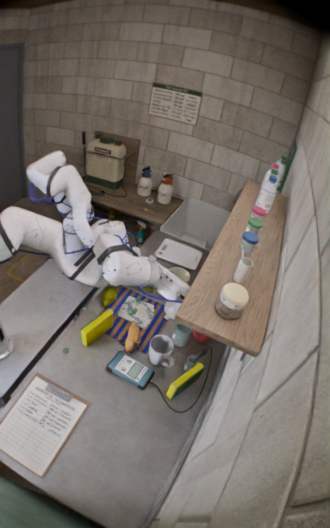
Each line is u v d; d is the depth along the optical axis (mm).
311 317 368
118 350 1113
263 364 530
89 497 732
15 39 1843
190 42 1577
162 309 1272
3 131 2559
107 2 1484
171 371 1077
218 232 2135
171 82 1895
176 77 1847
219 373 1022
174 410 967
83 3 1533
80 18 1668
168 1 1348
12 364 1068
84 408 933
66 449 830
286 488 198
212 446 595
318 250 458
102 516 693
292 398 308
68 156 2833
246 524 218
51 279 1400
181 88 1894
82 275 758
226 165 2197
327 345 275
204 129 2071
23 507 407
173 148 2309
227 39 1442
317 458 182
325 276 367
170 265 1479
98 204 3097
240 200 1056
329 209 441
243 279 712
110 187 2542
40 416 888
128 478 791
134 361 1051
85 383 1002
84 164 2570
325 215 460
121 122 2335
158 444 881
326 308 321
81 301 1330
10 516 267
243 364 735
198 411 976
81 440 859
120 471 804
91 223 2861
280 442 273
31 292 1329
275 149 1902
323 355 275
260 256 818
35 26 1819
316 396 246
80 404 941
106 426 905
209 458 549
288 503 184
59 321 1240
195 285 698
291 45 1251
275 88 1566
